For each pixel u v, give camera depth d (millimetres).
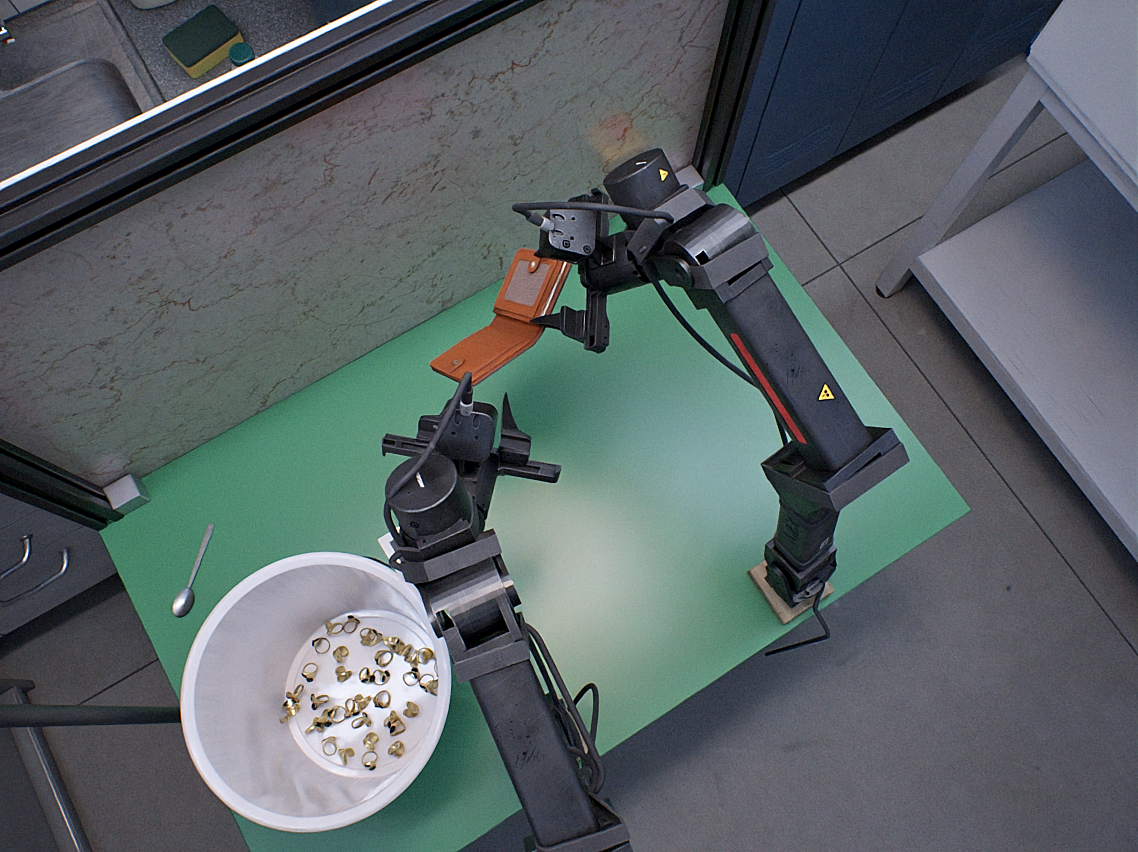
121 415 1136
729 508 1297
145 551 1273
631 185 832
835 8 1628
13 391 979
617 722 1210
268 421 1330
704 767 1934
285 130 871
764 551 1154
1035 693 1984
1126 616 2034
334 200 1005
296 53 789
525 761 753
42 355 955
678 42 1116
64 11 1389
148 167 760
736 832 1897
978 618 2030
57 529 1592
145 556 1271
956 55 2125
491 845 1886
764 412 1340
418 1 806
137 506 1285
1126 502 1871
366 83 817
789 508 990
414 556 798
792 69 1737
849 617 2029
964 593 2046
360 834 1168
